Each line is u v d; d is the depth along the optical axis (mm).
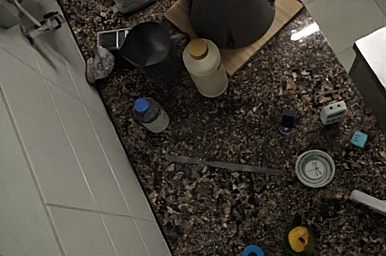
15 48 835
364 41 1222
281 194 1172
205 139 1238
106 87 1323
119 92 1312
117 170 1099
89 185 852
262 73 1251
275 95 1232
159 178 1237
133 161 1260
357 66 1293
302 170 1167
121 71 1326
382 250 1102
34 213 604
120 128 1288
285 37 1263
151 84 1301
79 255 657
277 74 1243
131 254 883
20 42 880
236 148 1218
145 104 1105
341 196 1146
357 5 2184
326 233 1133
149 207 1226
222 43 1248
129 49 1195
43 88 878
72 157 840
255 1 1143
